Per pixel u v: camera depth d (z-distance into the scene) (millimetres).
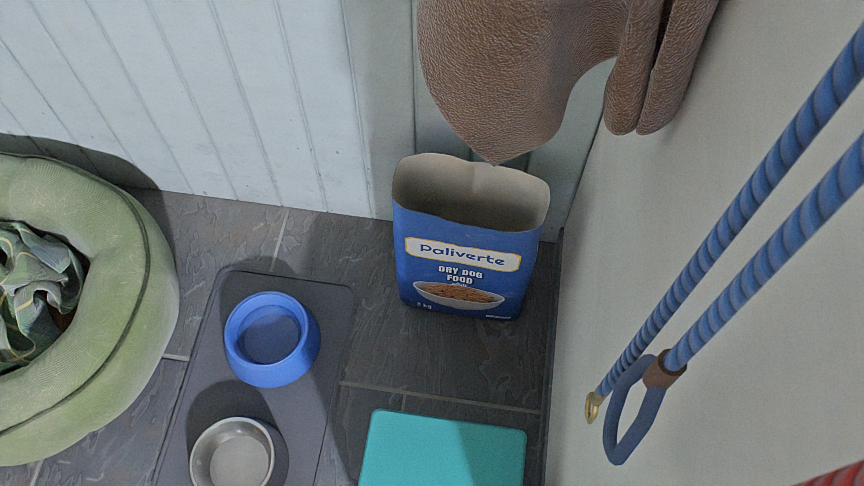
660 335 593
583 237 1116
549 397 1245
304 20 1008
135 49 1120
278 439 1251
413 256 1196
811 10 382
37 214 1296
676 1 504
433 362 1347
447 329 1377
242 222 1483
